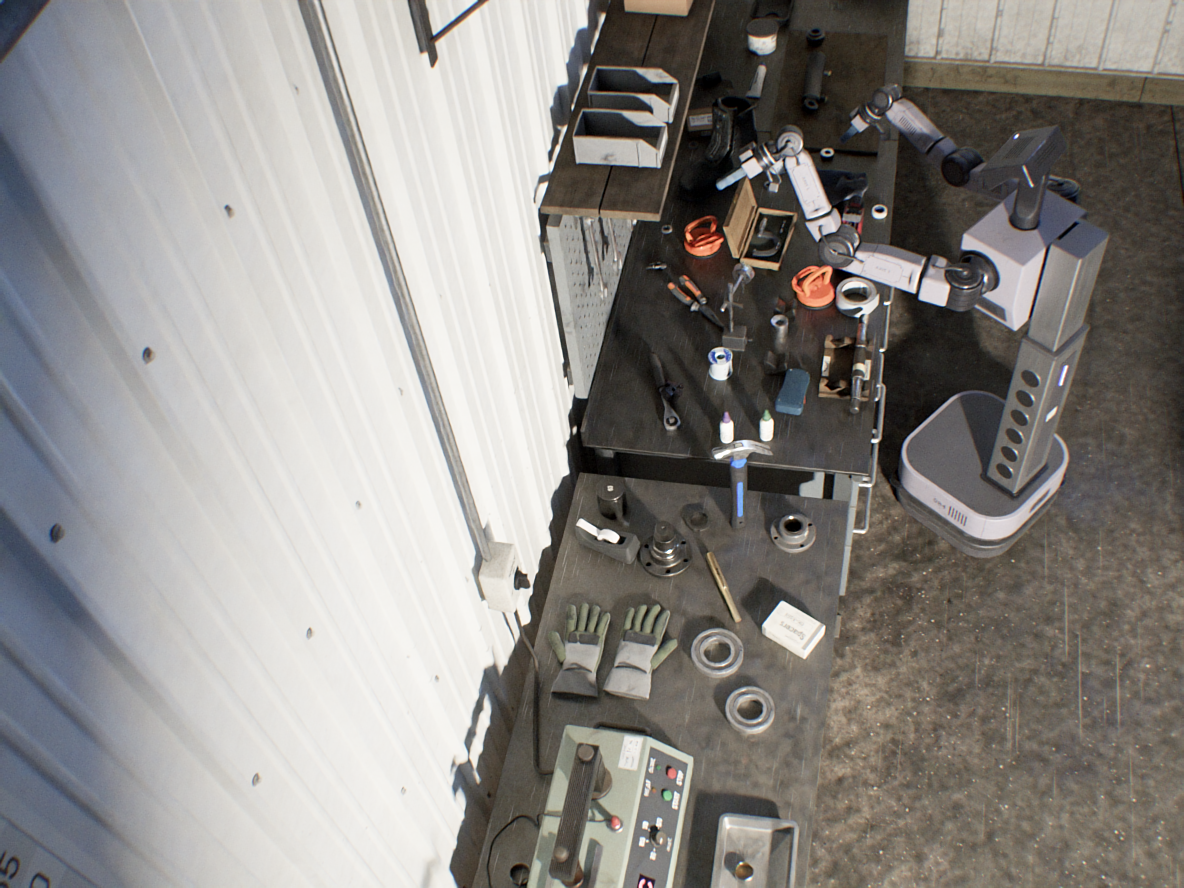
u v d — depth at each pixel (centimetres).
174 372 135.6
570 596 305.3
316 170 160.7
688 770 269.9
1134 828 341.9
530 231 271.2
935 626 385.9
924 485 388.3
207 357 142.3
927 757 361.0
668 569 305.3
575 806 243.8
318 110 162.6
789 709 282.0
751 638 293.6
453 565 240.2
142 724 136.7
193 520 143.3
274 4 147.4
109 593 127.7
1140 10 489.9
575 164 275.3
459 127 218.9
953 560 399.1
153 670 137.9
